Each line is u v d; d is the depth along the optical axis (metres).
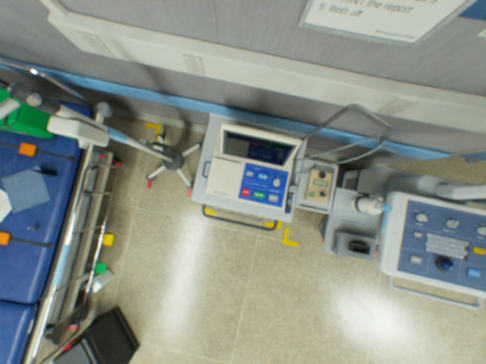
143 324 1.776
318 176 0.964
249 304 1.783
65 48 0.975
